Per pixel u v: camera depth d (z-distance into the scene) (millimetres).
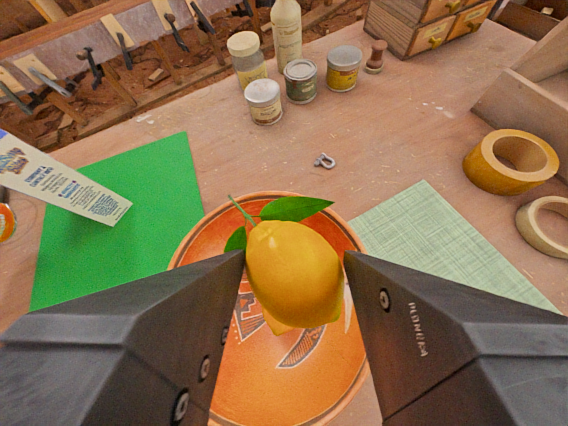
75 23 968
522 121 372
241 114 514
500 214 347
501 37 527
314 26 2003
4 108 1996
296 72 466
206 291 75
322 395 222
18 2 1386
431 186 381
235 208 309
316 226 316
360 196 388
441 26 483
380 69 514
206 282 75
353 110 479
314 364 258
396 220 360
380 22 540
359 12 1953
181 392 57
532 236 314
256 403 231
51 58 981
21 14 1427
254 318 311
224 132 494
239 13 1269
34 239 427
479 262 319
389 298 68
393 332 65
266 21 2137
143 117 549
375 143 434
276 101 449
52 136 1674
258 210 326
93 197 362
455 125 431
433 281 64
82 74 2098
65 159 515
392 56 542
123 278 368
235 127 497
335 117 476
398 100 477
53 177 305
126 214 424
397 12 488
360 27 612
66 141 1682
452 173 387
